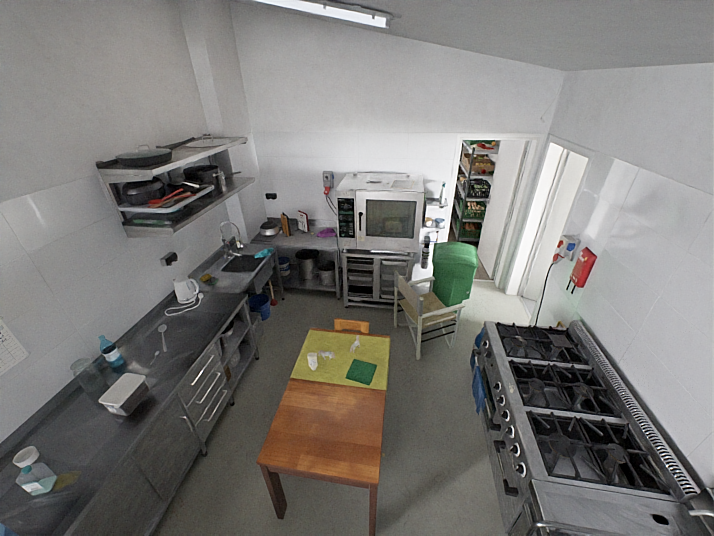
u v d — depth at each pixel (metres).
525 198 3.694
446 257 3.565
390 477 2.315
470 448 2.485
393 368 3.192
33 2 1.706
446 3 1.528
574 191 3.338
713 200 1.503
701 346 1.516
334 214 4.214
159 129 2.632
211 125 3.237
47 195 1.829
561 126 3.039
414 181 3.433
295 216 4.328
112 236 2.260
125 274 2.388
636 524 1.377
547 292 3.095
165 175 2.712
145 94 2.469
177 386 2.035
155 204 2.214
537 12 1.358
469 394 2.912
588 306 2.423
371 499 1.734
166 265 2.736
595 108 2.506
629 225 2.045
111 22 2.154
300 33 3.225
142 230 2.286
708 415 1.462
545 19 1.437
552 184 3.437
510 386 2.017
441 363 3.236
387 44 3.151
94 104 2.073
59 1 1.831
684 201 1.657
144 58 2.439
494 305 4.048
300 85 3.476
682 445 1.580
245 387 3.026
